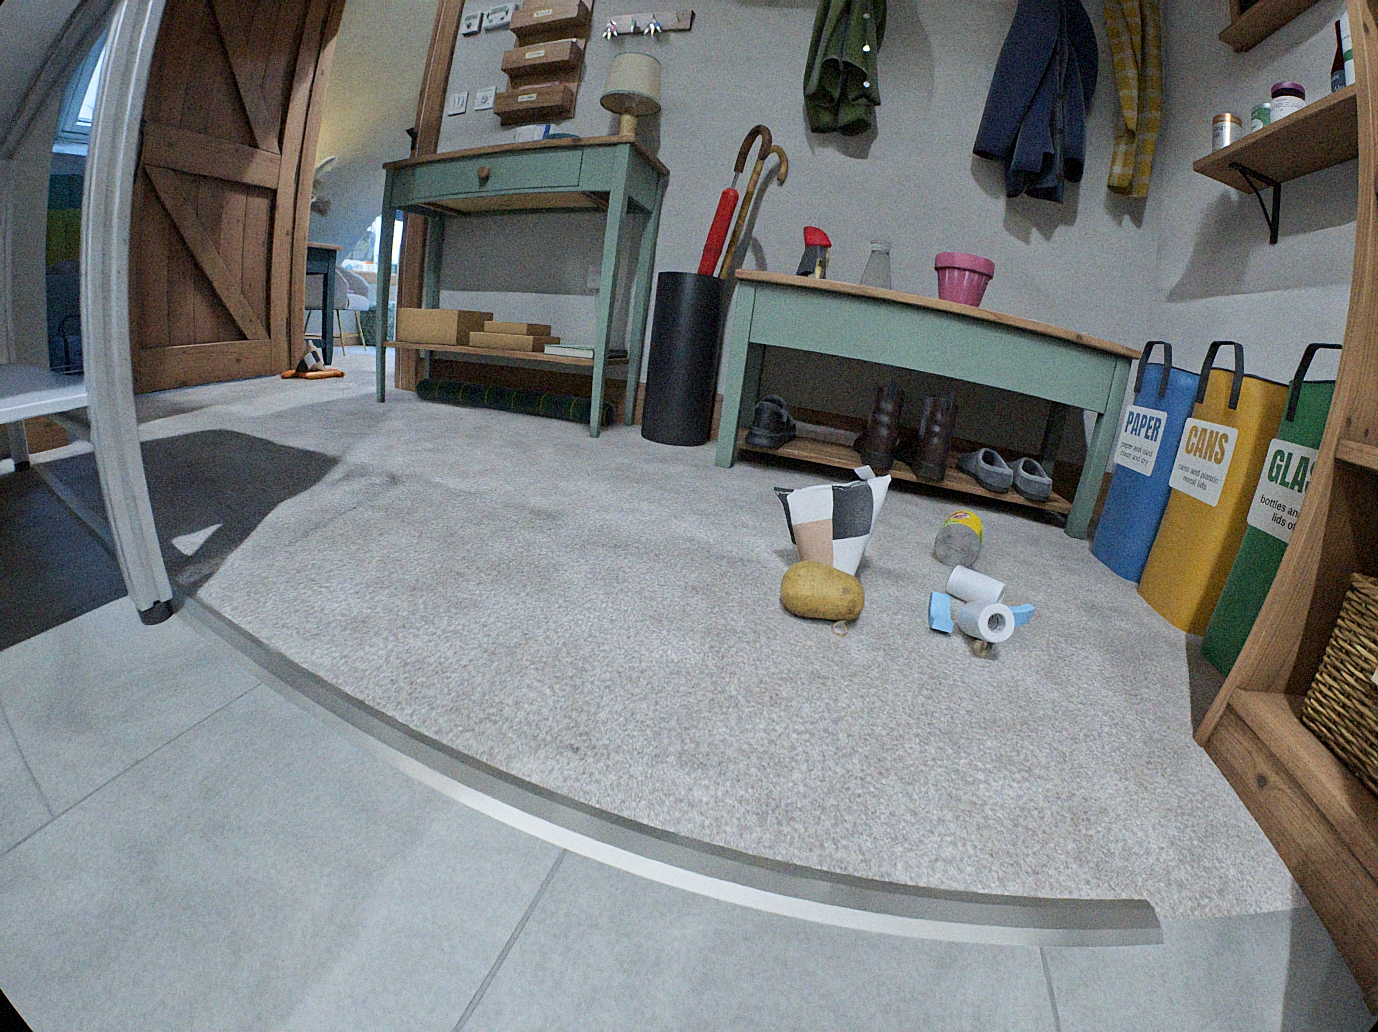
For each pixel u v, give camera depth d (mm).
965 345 991
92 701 231
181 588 399
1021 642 558
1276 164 519
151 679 279
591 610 534
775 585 648
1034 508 1253
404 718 335
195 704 277
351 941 172
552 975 186
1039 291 1201
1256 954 149
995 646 546
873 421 1124
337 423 1183
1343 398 245
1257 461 506
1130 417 836
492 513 752
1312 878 173
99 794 174
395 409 1431
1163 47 851
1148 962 173
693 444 1386
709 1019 174
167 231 1214
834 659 499
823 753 369
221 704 287
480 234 1571
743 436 1284
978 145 1061
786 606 568
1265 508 456
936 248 1249
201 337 1504
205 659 324
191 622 358
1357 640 225
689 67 1256
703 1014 176
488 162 1195
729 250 1269
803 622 565
